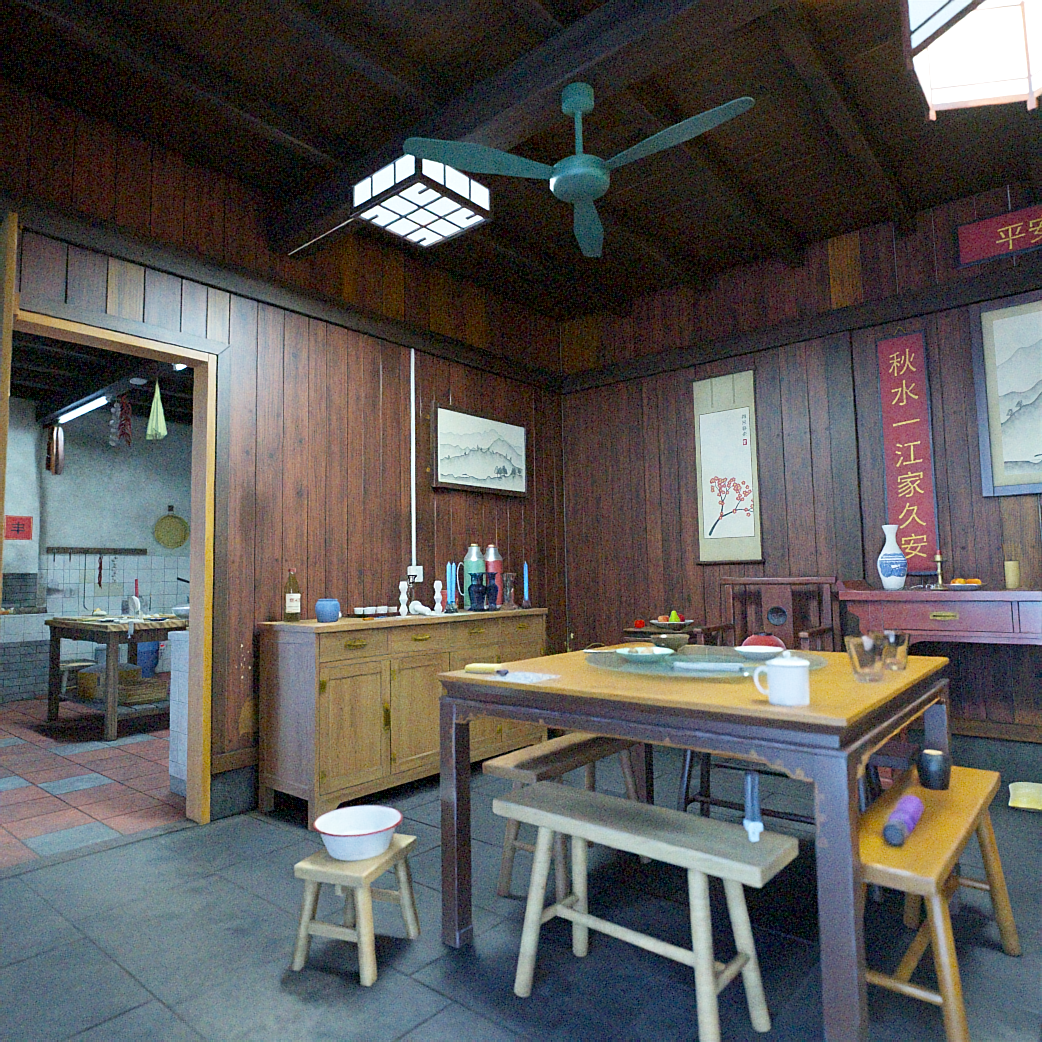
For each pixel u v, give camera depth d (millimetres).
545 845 1788
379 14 2414
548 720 1826
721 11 2051
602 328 5124
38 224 2699
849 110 2814
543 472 5105
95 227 2856
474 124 2586
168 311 3094
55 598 7454
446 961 1930
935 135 3146
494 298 4806
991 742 3485
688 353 4633
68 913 2240
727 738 1509
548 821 1762
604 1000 1738
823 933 1366
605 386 5083
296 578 3497
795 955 1923
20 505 6935
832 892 1360
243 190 3411
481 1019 1672
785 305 4263
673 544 4670
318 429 3653
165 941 2059
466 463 4431
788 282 4258
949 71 1794
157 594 8261
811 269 4173
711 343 4531
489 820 3047
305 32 2332
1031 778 3373
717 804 2691
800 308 4204
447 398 4394
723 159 3310
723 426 4474
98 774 3877
